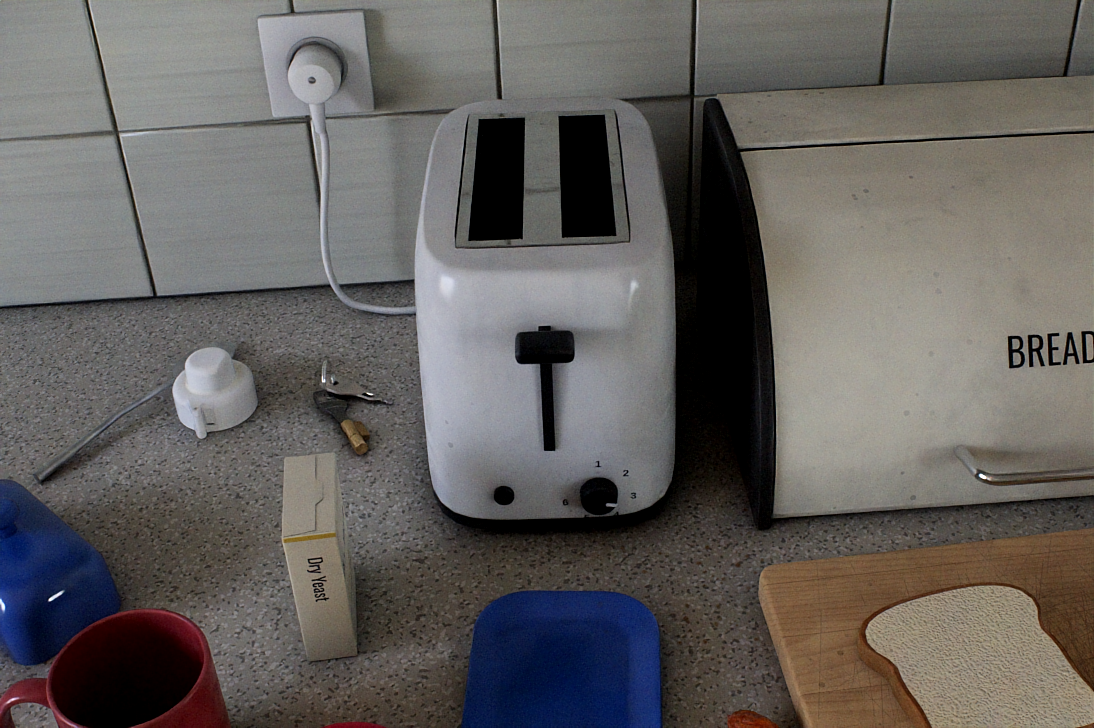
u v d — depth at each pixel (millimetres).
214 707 650
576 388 781
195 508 883
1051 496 852
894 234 829
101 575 788
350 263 1091
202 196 1047
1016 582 770
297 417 961
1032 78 954
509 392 783
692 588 806
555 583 814
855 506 842
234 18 965
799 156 875
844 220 834
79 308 1094
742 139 889
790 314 813
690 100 1023
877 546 828
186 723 628
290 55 972
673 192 1068
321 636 757
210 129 1015
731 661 757
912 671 702
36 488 906
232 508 882
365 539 853
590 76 1007
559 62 999
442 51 989
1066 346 813
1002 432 823
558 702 729
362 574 827
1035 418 821
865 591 770
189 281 1092
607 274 750
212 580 827
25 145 1013
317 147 1029
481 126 918
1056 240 826
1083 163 860
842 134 890
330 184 1048
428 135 1028
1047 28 1002
